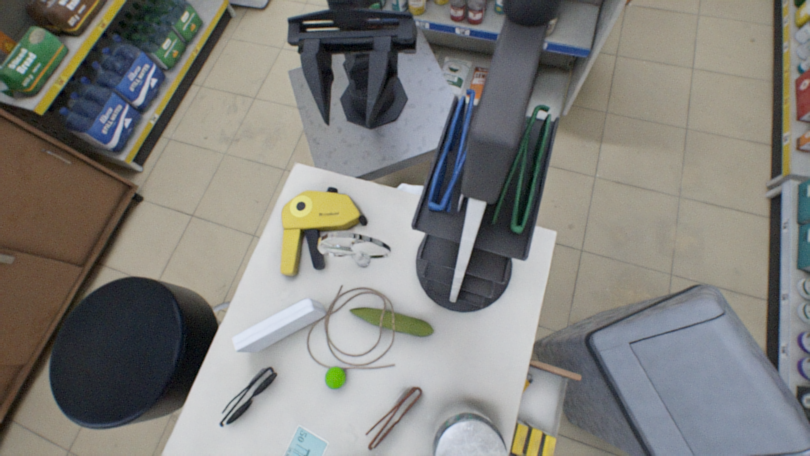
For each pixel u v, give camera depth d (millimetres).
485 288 551
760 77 1826
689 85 1851
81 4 1600
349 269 743
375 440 603
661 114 1812
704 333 724
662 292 1535
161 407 846
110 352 844
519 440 734
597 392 999
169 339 844
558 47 1418
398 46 402
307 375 682
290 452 640
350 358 685
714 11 1988
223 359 707
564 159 1782
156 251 1833
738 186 1653
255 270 762
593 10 1446
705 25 1963
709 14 1985
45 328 1607
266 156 1957
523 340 666
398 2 1489
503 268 443
